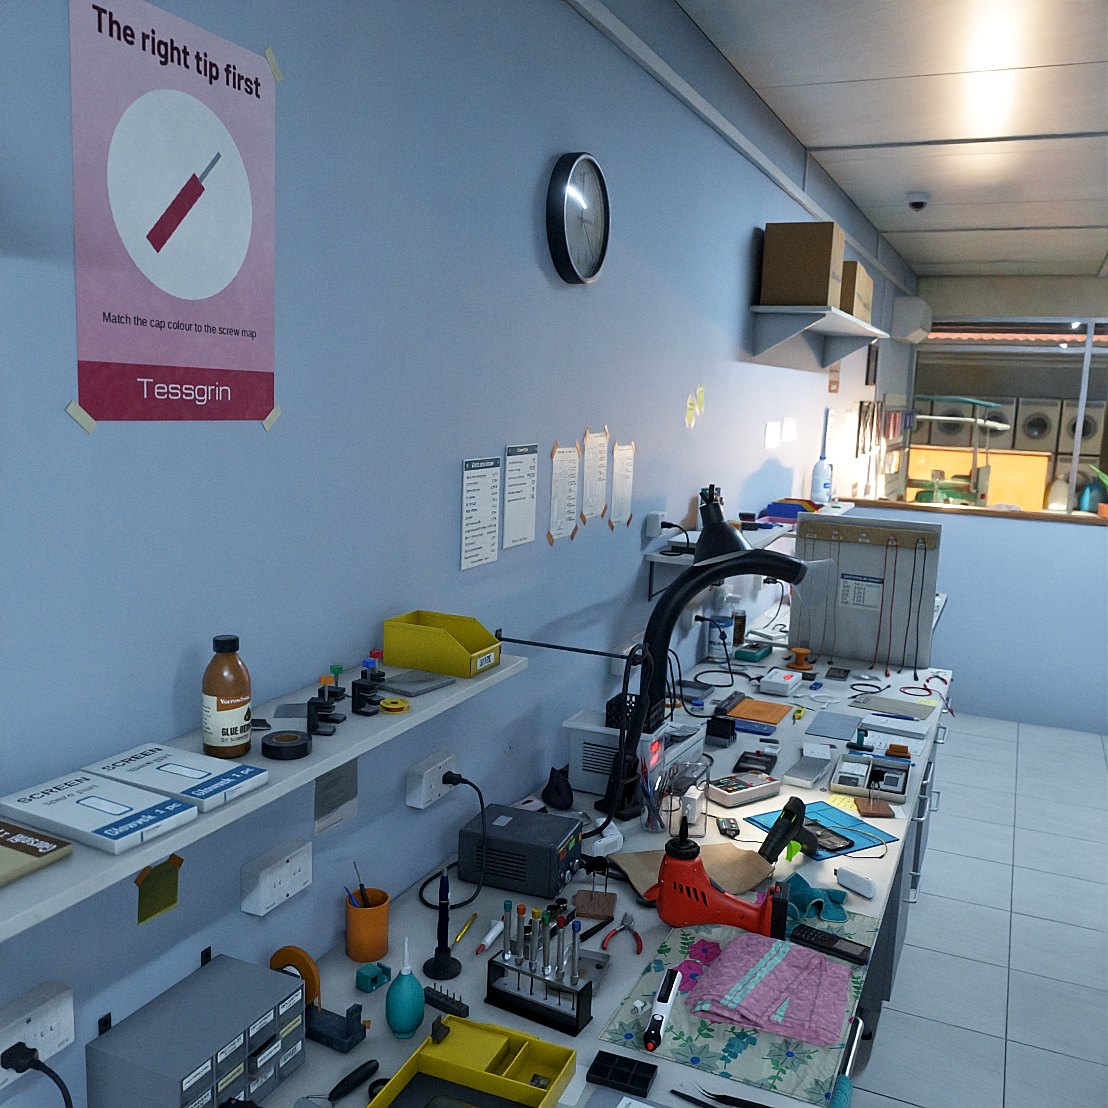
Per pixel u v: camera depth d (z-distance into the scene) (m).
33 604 1.161
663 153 2.866
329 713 1.401
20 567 1.141
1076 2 2.728
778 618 4.457
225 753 1.299
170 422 1.319
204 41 1.306
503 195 2.057
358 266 1.647
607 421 2.686
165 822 1.087
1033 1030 2.943
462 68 1.870
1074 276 8.376
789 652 3.910
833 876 2.100
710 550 2.351
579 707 2.709
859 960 1.765
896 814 2.422
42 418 1.147
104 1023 1.314
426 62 1.764
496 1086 1.407
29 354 1.125
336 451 1.643
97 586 1.240
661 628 2.577
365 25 1.601
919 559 3.705
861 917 1.936
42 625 1.175
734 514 3.983
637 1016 1.603
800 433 4.984
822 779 2.629
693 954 1.786
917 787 2.602
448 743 2.077
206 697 1.293
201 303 1.346
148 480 1.296
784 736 2.948
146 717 1.332
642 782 2.279
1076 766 5.111
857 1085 2.678
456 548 2.027
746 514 3.857
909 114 3.860
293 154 1.480
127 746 1.308
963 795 4.677
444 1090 1.415
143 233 1.249
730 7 2.858
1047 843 4.201
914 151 4.433
